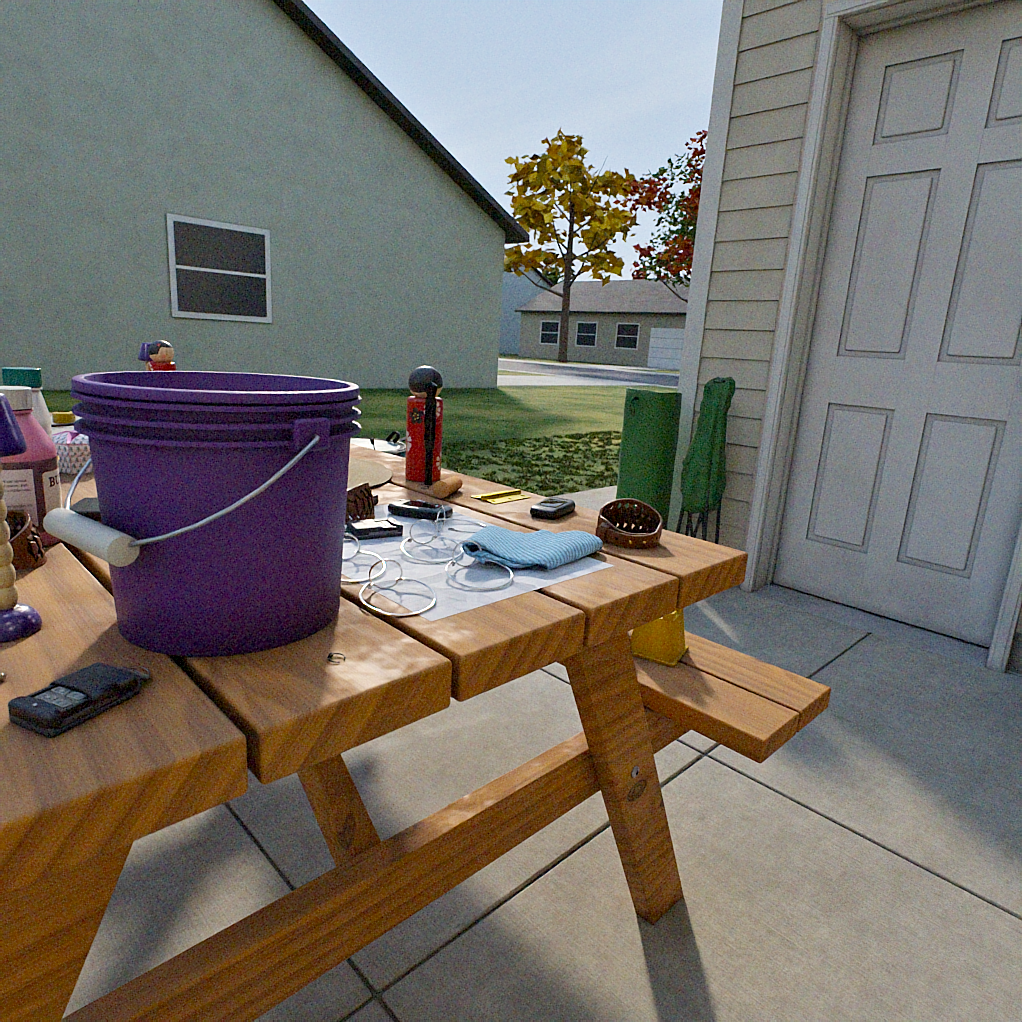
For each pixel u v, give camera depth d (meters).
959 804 1.526
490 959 1.074
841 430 2.625
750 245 2.655
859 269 2.510
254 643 0.463
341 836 0.761
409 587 0.603
